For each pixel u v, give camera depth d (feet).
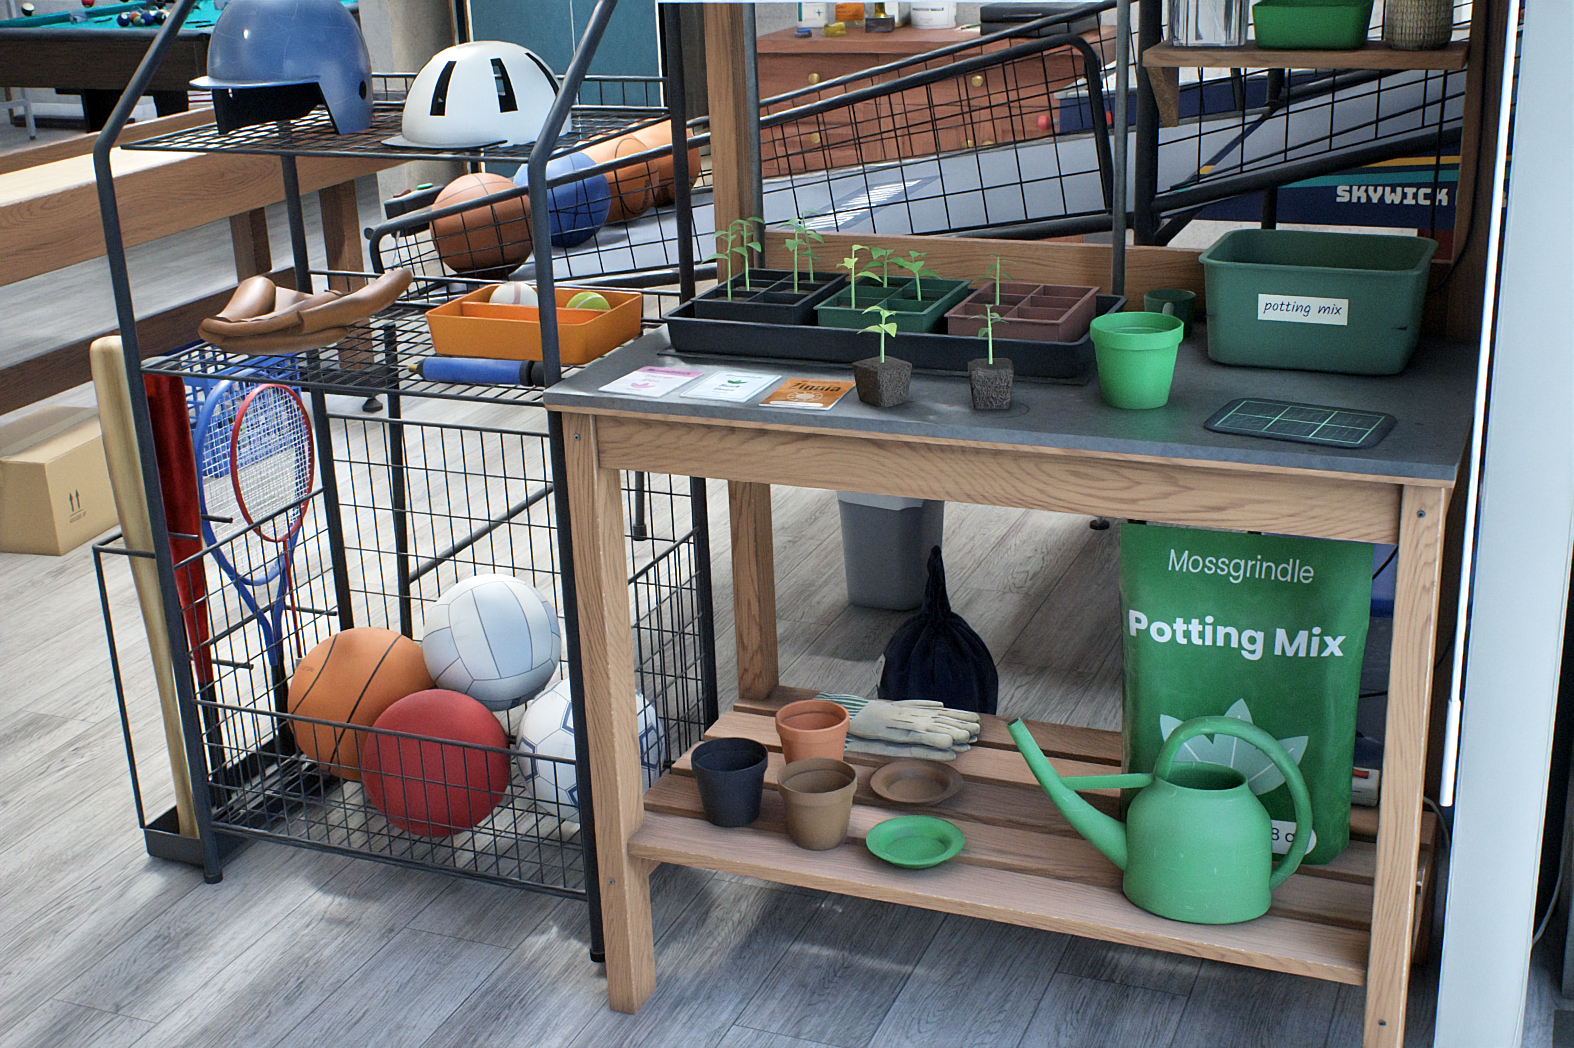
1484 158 7.419
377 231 10.323
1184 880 7.395
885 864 7.955
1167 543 7.765
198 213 14.713
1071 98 12.968
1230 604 7.635
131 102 8.585
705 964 8.826
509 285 9.045
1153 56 7.535
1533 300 6.163
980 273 8.456
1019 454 6.955
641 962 8.464
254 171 15.276
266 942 9.136
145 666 12.245
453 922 9.243
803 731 8.481
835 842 8.084
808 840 8.062
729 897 9.367
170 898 9.548
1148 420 6.870
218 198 14.909
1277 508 6.660
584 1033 8.356
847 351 7.656
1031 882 7.781
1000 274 7.718
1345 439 6.556
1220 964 8.677
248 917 9.353
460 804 9.113
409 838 9.109
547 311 7.854
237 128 8.944
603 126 8.592
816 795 7.938
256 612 9.804
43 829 10.264
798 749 8.542
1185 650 7.716
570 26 25.067
